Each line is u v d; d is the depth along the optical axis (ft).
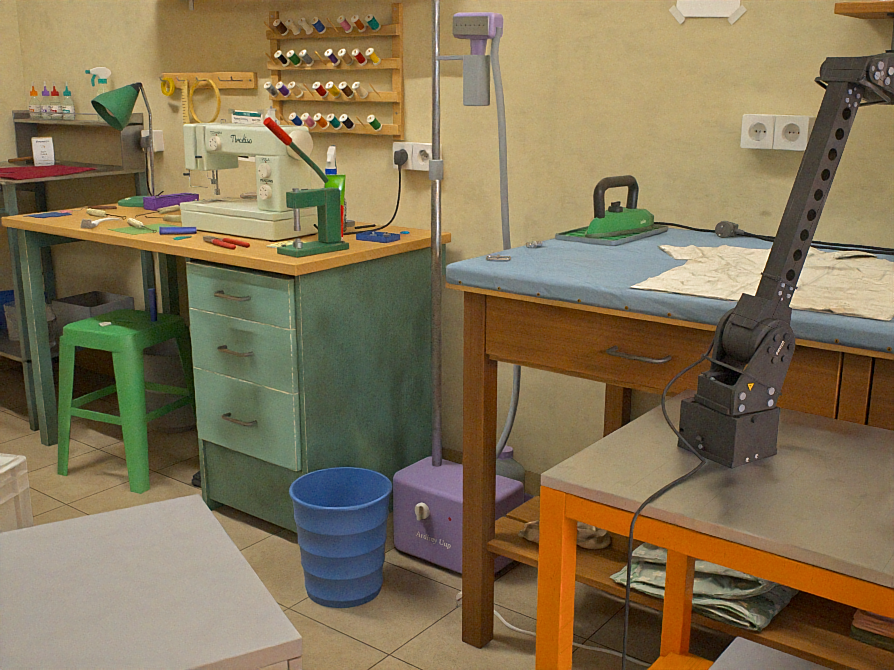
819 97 6.627
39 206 12.760
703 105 7.140
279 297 7.457
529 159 8.153
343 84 8.946
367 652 6.597
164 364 10.393
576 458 4.155
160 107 11.001
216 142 8.390
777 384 4.082
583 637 6.774
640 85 7.411
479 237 8.636
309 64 9.256
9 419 11.100
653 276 5.609
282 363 7.593
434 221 7.482
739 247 6.487
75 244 12.649
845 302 4.874
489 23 6.752
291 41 9.547
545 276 5.606
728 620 5.461
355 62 8.971
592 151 7.777
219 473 8.540
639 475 3.976
